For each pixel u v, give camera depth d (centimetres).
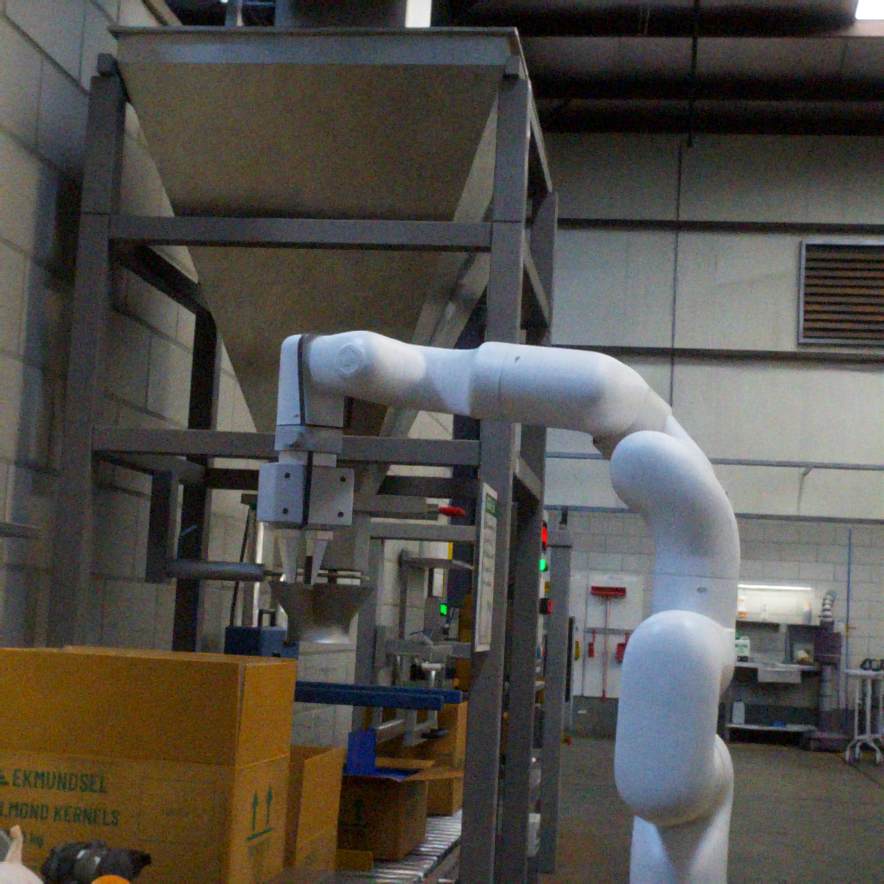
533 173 389.1
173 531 368.0
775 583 1887.6
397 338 342.0
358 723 613.8
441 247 321.1
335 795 311.5
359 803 397.4
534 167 383.7
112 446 324.4
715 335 1951.8
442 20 1601.4
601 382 167.7
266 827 243.5
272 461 353.8
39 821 231.0
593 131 1988.7
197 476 400.9
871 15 1701.4
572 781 1277.5
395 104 328.3
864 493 1907.5
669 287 1965.8
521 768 388.9
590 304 1976.2
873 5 1680.3
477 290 388.4
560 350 172.0
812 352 1918.4
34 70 330.4
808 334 1929.0
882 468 1837.6
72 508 323.5
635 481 162.1
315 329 344.0
